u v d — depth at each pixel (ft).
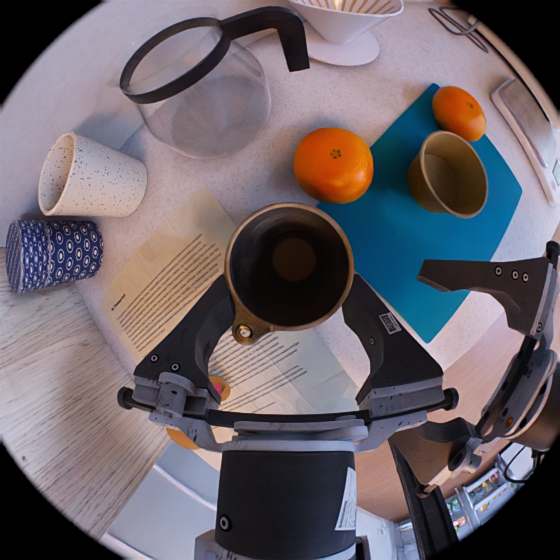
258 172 0.652
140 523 1.025
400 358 0.328
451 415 3.591
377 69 0.545
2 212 0.347
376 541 3.001
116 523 0.800
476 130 0.417
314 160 0.487
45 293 0.609
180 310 0.738
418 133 0.565
